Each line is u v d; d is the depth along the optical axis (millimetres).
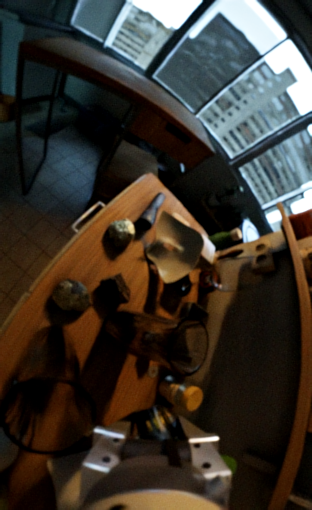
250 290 413
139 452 57
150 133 593
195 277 494
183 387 308
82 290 235
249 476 97
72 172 1161
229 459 78
